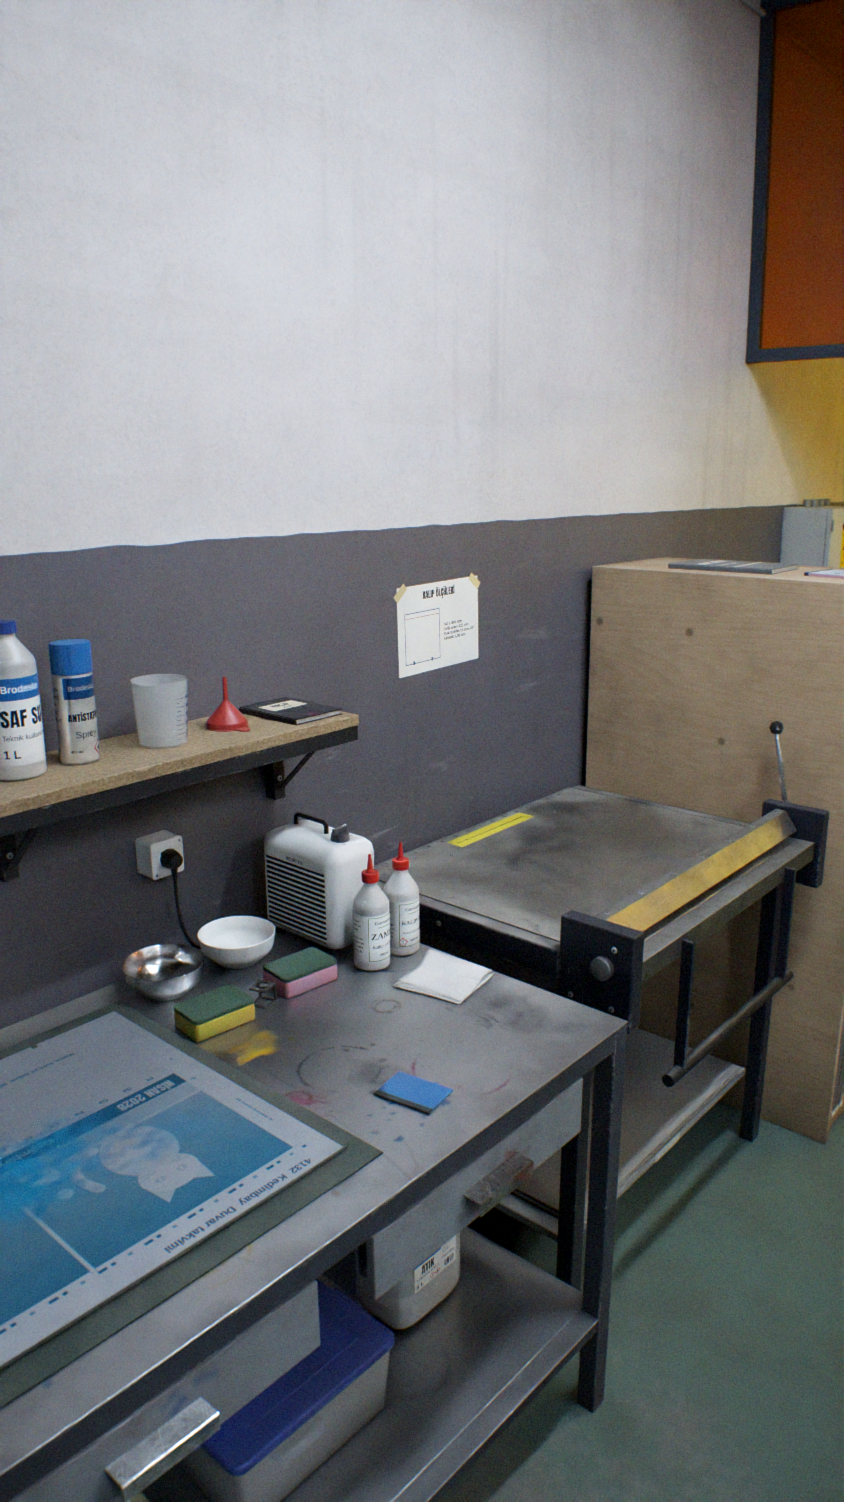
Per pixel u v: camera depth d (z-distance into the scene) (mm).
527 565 2744
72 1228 1281
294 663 2181
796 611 2559
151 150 1734
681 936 2021
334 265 2082
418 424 2344
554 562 2835
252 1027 1773
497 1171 1535
